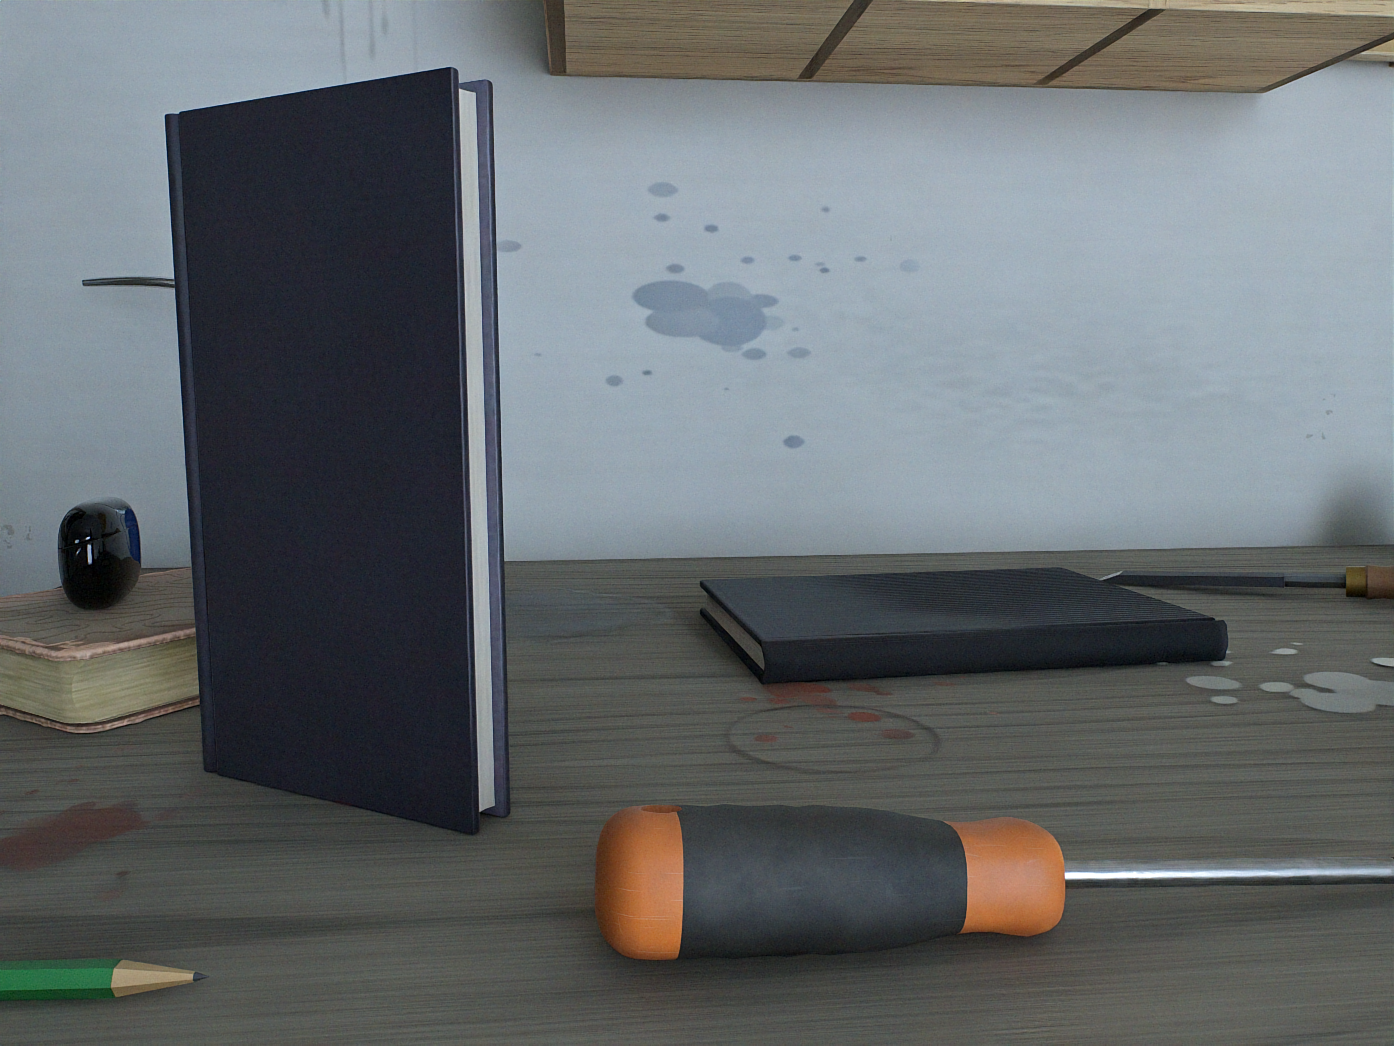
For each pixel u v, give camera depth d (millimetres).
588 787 341
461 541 295
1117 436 813
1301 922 256
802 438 789
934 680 461
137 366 737
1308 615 584
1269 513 832
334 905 265
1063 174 784
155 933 252
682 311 769
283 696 334
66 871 284
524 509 775
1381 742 381
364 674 317
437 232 287
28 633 416
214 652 346
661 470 781
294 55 723
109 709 402
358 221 299
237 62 720
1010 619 491
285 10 719
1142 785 342
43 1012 221
